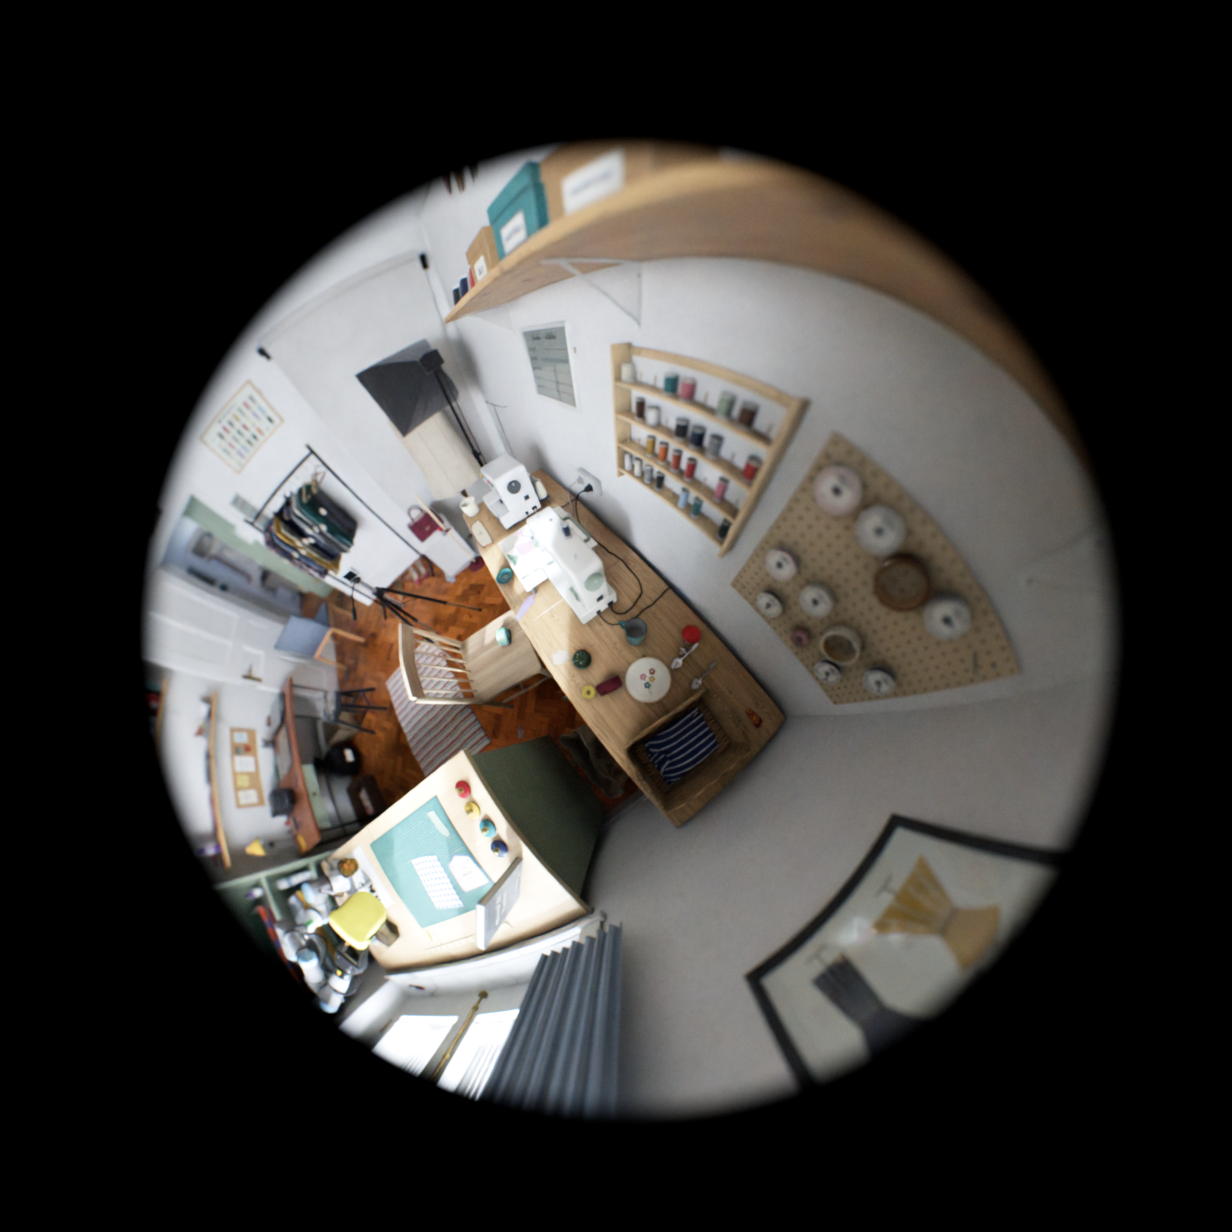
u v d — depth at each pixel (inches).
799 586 17.55
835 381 6.12
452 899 15.20
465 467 50.69
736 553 22.65
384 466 42.55
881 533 8.07
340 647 62.39
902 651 11.25
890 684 12.38
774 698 33.08
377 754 49.74
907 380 3.31
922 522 6.65
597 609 34.18
